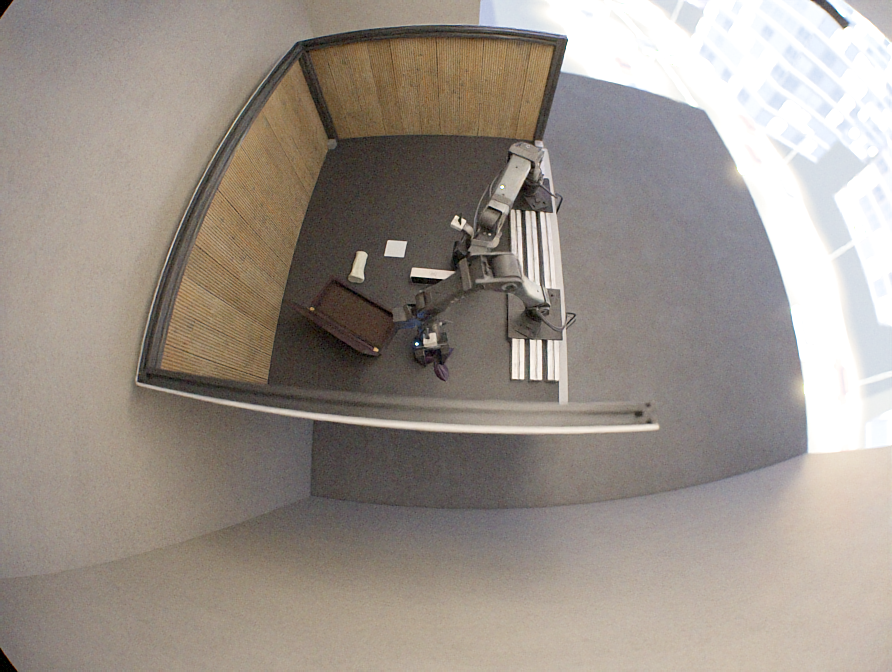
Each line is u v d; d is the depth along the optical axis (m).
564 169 2.325
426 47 0.964
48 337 0.305
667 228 2.197
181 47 0.475
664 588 0.571
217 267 0.775
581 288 2.030
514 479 1.703
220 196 0.735
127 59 0.317
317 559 0.809
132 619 0.226
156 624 0.255
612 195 2.265
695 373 1.874
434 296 0.855
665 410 1.807
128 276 0.546
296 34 1.047
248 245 0.918
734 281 2.086
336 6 1.045
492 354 1.126
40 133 0.172
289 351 1.120
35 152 0.178
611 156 2.397
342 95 1.173
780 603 0.303
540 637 0.468
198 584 0.461
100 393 0.454
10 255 0.182
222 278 0.804
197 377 0.500
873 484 0.525
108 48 0.239
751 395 1.823
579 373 1.875
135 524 0.479
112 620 0.186
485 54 0.990
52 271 0.305
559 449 1.750
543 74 1.056
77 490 0.326
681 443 1.745
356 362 1.113
